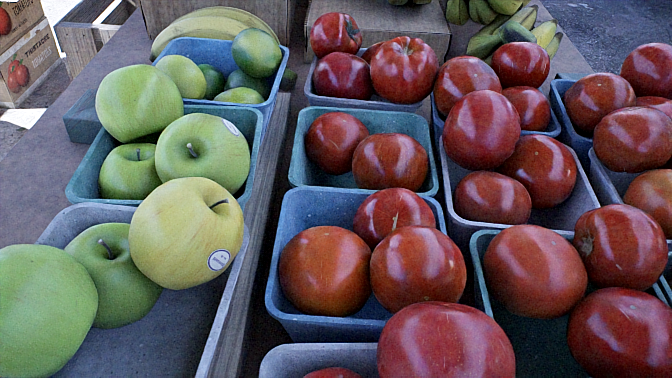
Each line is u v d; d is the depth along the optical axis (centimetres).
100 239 34.1
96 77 73.4
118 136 42.7
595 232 38.0
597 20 302.4
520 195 44.6
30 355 25.6
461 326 27.4
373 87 58.1
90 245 33.4
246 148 38.8
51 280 26.6
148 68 43.0
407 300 33.7
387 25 77.0
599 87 52.9
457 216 43.9
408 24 77.8
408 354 27.2
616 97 51.9
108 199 38.0
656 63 56.8
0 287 25.2
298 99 71.8
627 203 46.3
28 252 27.2
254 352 41.0
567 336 36.3
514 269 36.8
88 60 133.4
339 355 33.6
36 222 50.7
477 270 39.3
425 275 33.1
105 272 32.1
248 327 40.4
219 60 61.0
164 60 50.2
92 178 41.7
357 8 81.7
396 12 81.3
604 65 255.1
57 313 26.2
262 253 46.3
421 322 28.0
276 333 42.4
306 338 38.4
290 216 44.7
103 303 32.4
